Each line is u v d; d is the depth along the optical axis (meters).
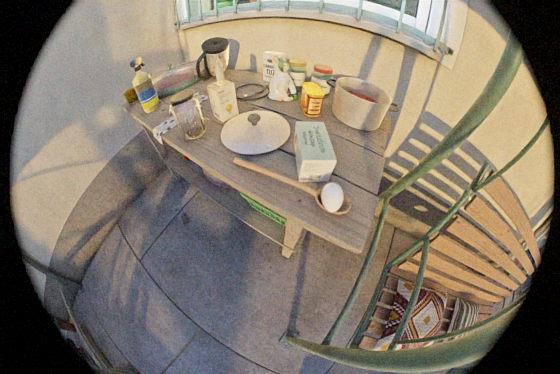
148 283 0.733
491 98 0.105
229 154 0.416
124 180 0.955
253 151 0.409
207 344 0.564
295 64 0.549
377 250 0.951
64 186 0.429
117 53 0.481
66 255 0.397
